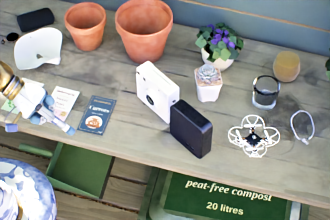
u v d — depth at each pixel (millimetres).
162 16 1792
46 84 1760
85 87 1751
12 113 1691
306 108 1699
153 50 1754
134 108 1701
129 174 2229
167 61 1815
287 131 1648
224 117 1680
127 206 2144
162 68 1797
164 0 1872
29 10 1967
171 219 2000
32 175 1656
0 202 1467
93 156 2277
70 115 1686
